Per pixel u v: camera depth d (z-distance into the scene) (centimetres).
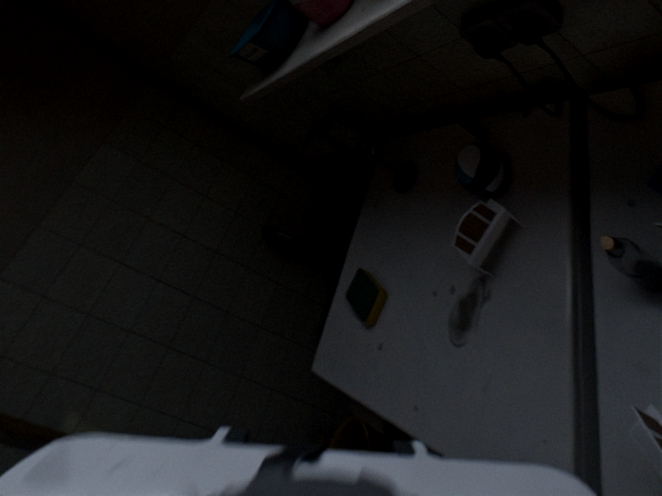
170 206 152.6
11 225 126.6
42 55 148.4
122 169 148.6
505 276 64.8
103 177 144.5
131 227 143.4
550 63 78.2
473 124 86.5
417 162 100.2
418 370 66.6
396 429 149.0
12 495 10.2
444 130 99.5
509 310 61.1
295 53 79.6
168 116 164.4
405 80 101.2
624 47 68.9
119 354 129.0
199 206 158.1
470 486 13.6
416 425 61.5
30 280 124.2
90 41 159.1
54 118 143.2
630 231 55.0
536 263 62.2
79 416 119.0
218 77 143.4
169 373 134.0
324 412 154.9
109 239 138.7
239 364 145.7
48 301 124.6
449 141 95.6
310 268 172.8
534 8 63.5
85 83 152.7
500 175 73.7
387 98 111.3
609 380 47.3
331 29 69.3
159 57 149.8
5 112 136.3
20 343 118.0
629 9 63.0
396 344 73.0
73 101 148.3
